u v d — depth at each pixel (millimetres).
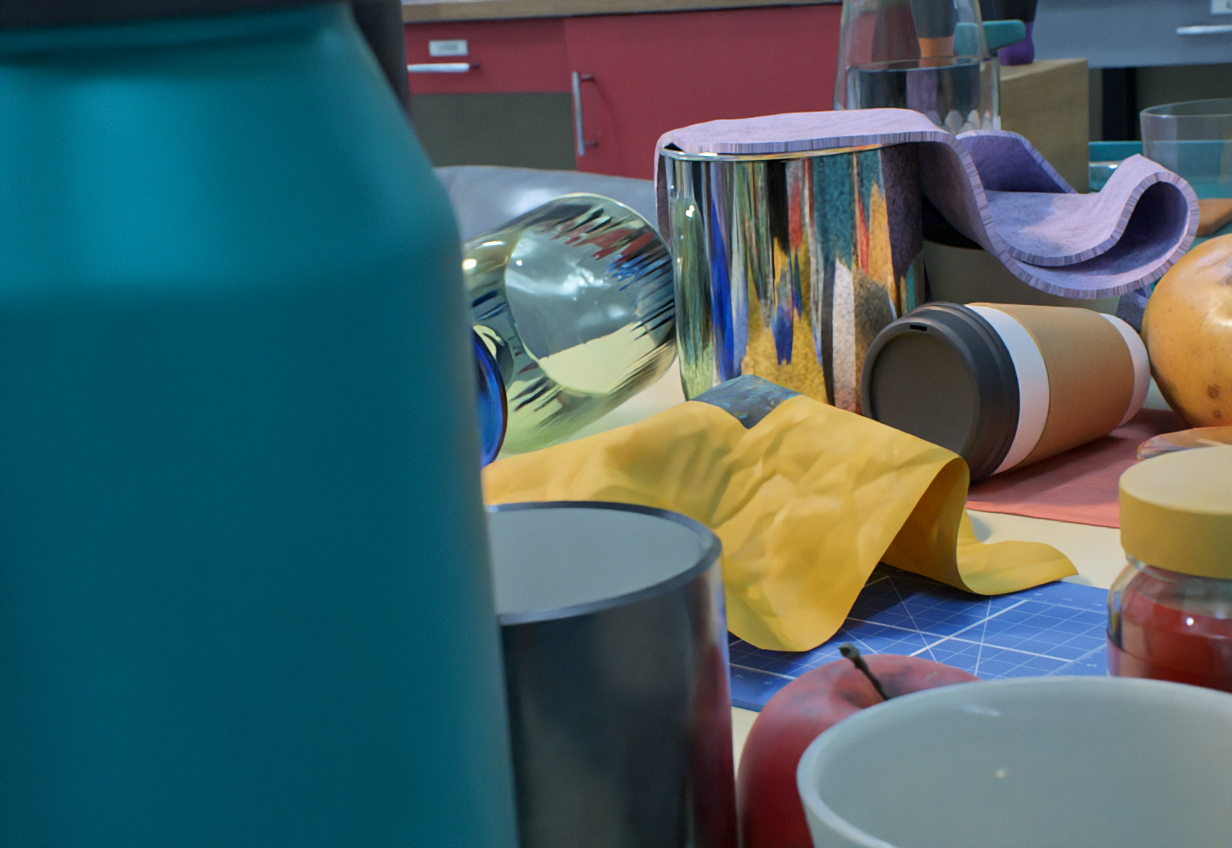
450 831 248
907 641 636
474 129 4341
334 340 227
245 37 227
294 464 227
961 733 414
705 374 870
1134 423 875
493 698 257
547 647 384
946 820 412
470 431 250
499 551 457
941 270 939
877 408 805
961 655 621
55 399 219
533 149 4265
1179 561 461
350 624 233
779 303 844
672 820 402
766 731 440
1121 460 819
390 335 233
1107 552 714
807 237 836
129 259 218
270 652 229
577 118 3332
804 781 377
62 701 227
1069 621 642
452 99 4357
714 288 855
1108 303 935
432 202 243
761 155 829
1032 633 634
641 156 3327
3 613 226
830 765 392
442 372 242
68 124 220
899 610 664
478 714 252
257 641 228
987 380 766
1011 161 1010
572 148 4208
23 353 218
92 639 225
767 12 3138
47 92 220
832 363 848
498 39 3463
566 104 4192
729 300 852
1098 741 414
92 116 220
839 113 902
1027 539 735
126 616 225
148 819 230
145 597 224
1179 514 459
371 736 237
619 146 3347
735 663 628
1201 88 3454
